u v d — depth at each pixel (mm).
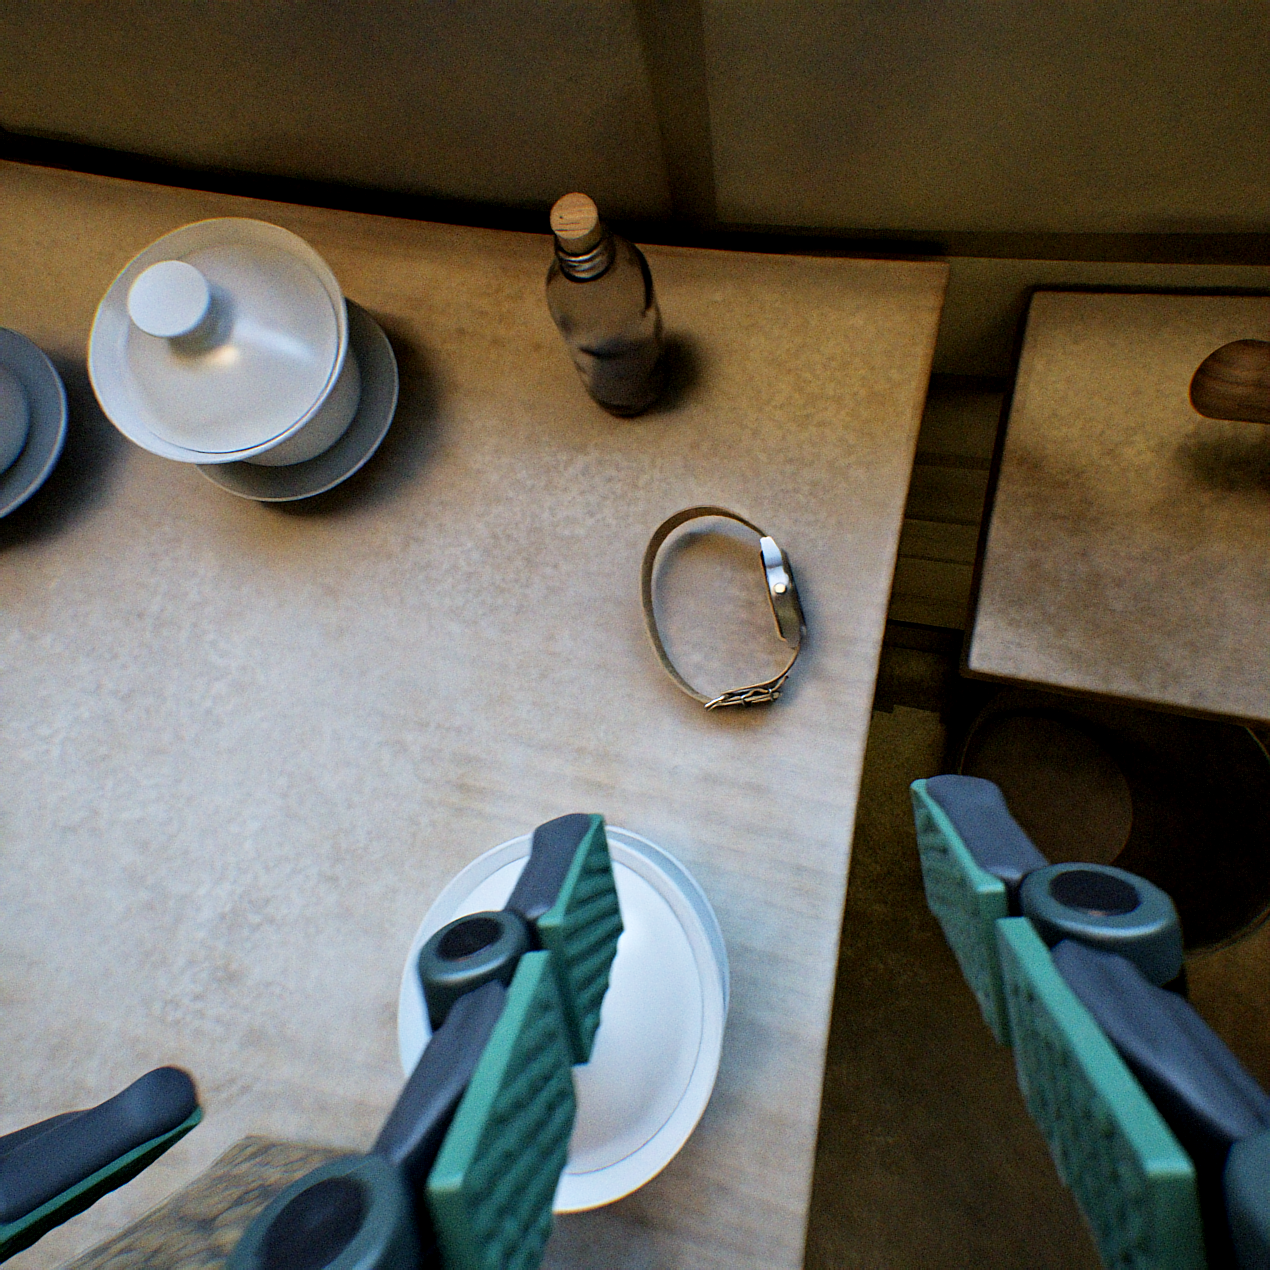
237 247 325
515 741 336
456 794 336
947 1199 1048
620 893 253
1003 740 1122
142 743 361
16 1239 145
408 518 364
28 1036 344
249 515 378
